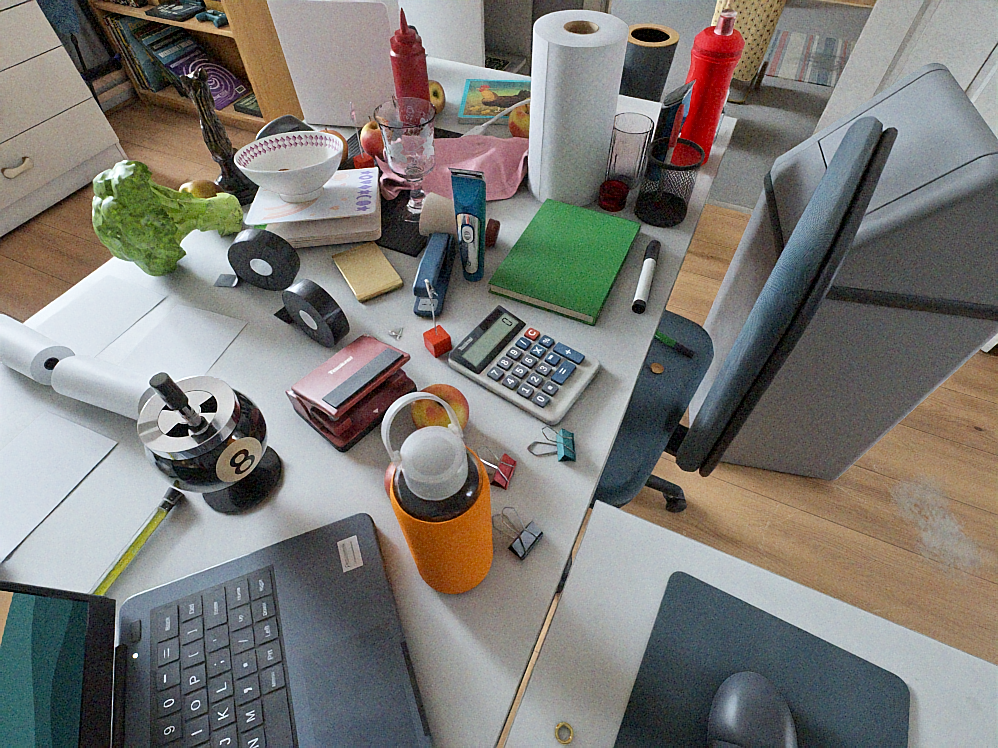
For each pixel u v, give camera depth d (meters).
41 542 0.510
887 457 1.387
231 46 2.432
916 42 1.372
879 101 0.930
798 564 1.220
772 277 0.488
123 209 0.651
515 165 0.898
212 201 0.740
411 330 0.676
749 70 2.477
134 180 0.639
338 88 0.931
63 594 0.417
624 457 0.879
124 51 2.378
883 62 1.442
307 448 0.572
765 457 1.310
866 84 1.498
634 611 0.470
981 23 1.258
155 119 2.490
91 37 2.376
